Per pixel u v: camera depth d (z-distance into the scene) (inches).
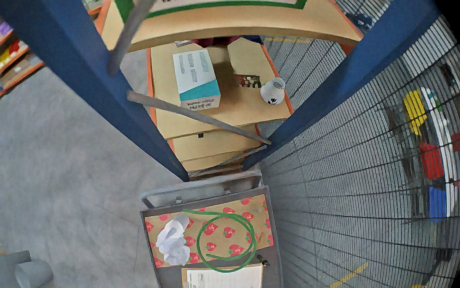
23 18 2.18
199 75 21.57
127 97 9.99
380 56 7.11
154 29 7.92
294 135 24.20
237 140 39.57
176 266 25.40
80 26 4.50
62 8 3.13
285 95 24.74
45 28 3.05
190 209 27.37
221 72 25.31
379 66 7.83
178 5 7.78
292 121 22.69
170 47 26.38
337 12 9.27
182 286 24.64
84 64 5.38
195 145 39.22
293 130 22.95
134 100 10.47
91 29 5.40
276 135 28.68
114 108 9.13
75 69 5.41
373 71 8.56
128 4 6.71
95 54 5.99
